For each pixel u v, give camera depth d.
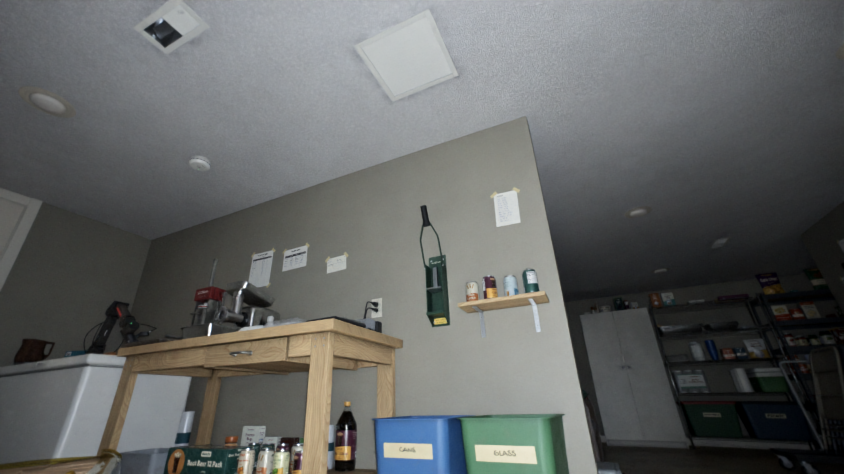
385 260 2.212
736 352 4.631
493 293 1.704
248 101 1.986
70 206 2.966
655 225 3.503
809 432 4.166
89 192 2.781
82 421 1.906
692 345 4.876
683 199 3.056
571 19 1.596
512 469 1.170
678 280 5.146
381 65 1.798
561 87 1.940
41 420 1.961
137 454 1.768
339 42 1.675
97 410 1.967
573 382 1.543
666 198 3.035
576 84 1.923
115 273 3.237
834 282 3.473
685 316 5.338
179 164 2.484
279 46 1.687
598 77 1.884
